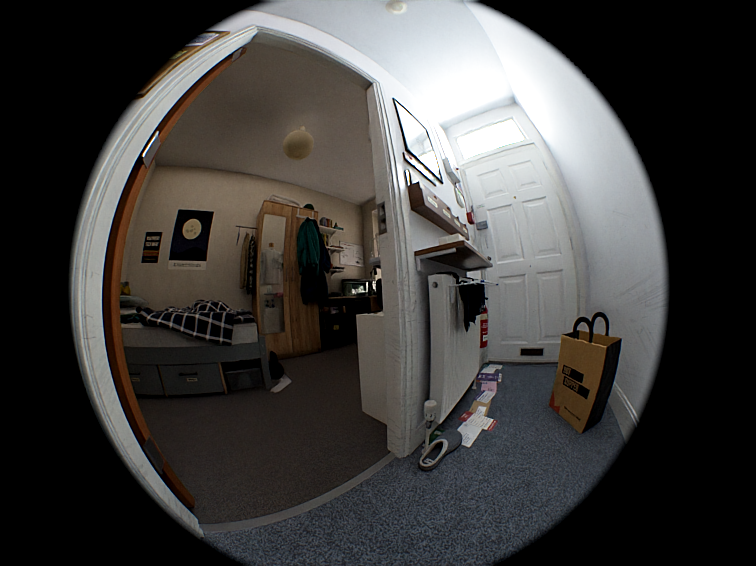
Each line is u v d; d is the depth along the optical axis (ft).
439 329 1.981
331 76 2.941
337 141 6.094
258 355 3.715
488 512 0.524
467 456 1.486
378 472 1.503
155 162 2.832
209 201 5.620
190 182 4.745
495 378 3.451
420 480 1.282
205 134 3.420
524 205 3.653
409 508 0.888
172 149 2.977
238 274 6.742
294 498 0.965
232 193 6.416
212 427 1.746
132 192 0.417
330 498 1.052
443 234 2.923
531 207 3.482
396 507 0.926
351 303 9.826
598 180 0.938
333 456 1.803
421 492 1.091
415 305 1.973
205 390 2.596
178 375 2.188
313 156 6.839
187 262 5.030
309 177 8.418
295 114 4.265
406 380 1.829
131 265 2.859
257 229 6.600
